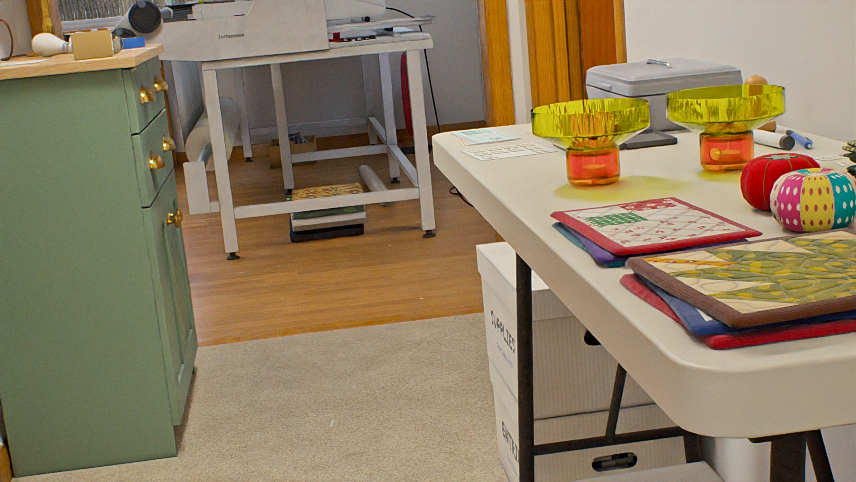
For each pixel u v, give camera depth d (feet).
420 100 15.309
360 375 10.390
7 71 8.174
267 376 10.596
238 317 12.634
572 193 4.275
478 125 25.411
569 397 6.888
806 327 2.471
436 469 8.253
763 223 3.536
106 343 8.673
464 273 13.619
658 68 5.780
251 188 20.999
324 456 8.665
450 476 8.116
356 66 24.880
